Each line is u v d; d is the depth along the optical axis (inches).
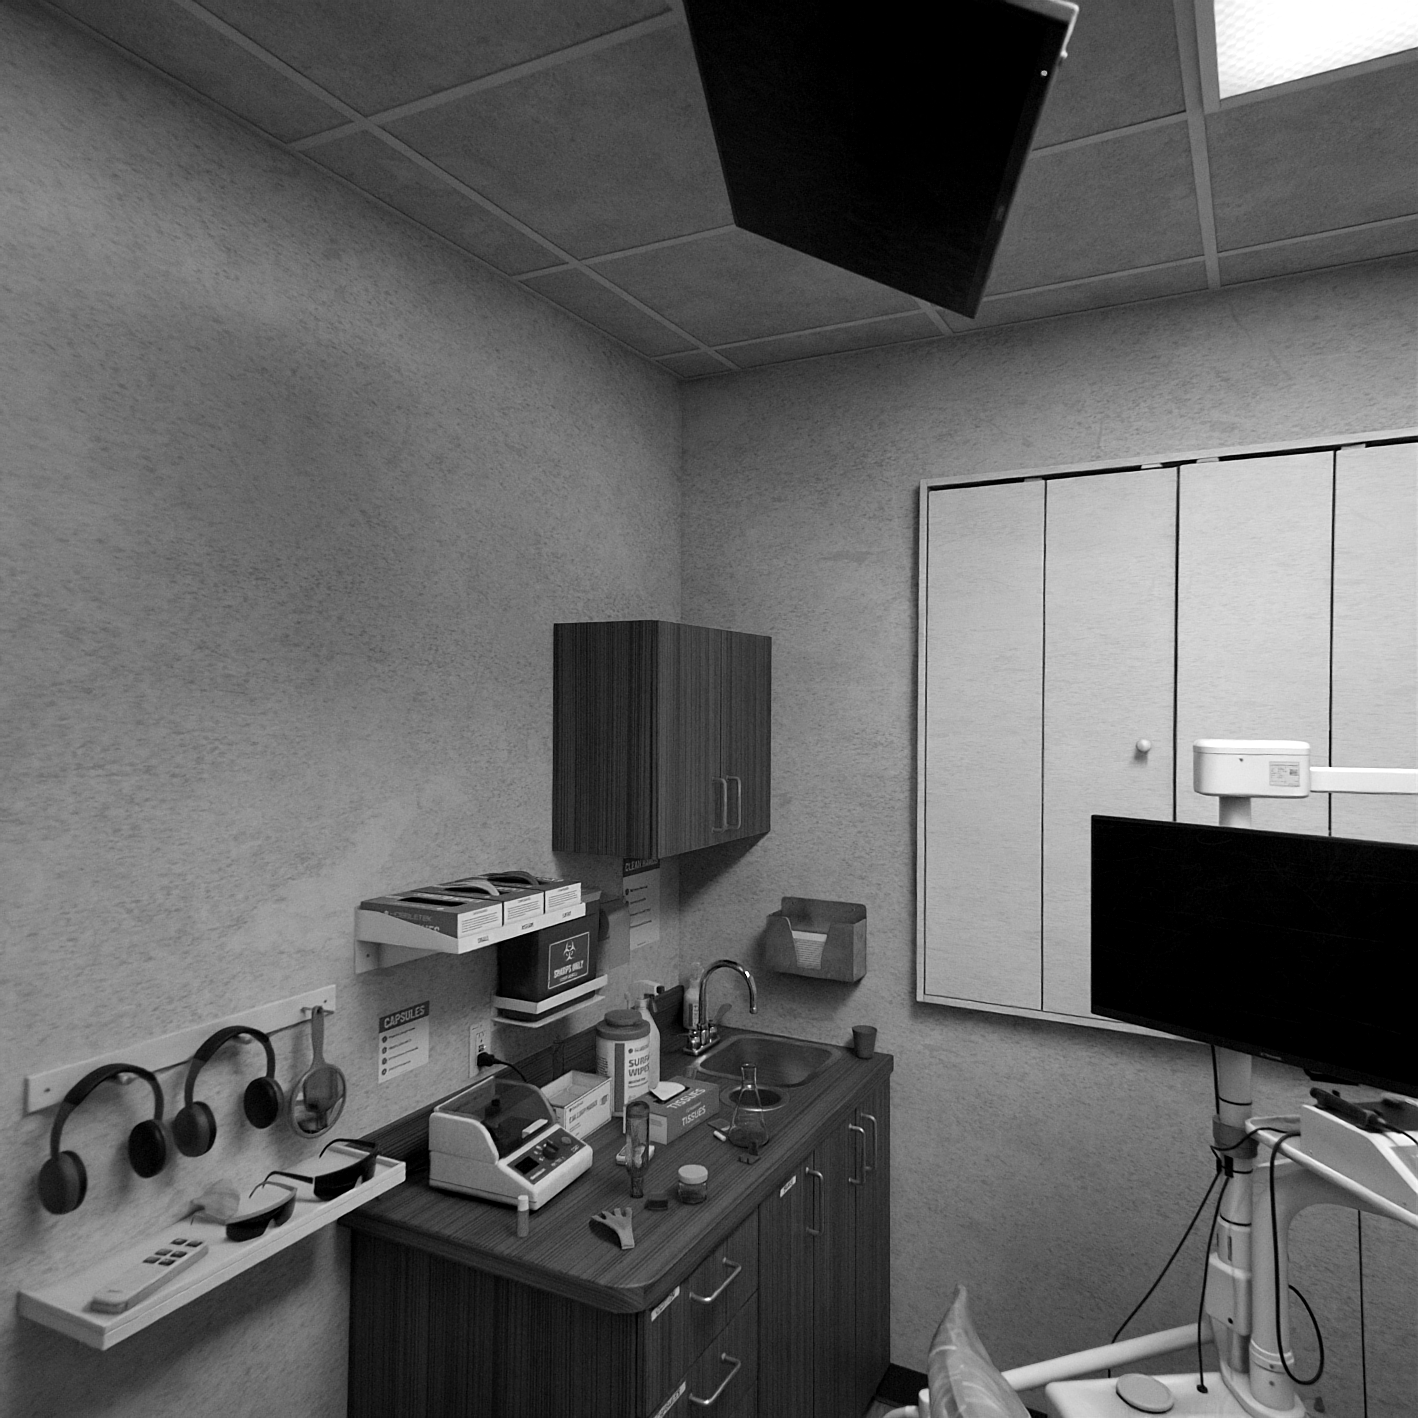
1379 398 91.39
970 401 107.60
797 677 116.62
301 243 75.02
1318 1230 93.71
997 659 104.38
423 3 58.43
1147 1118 100.00
